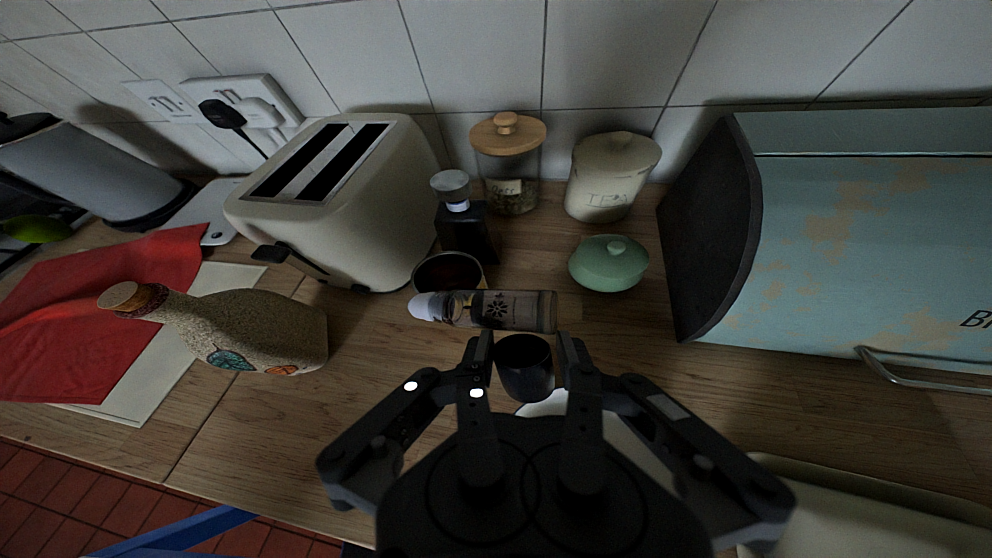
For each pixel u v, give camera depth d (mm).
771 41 294
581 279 353
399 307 405
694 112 373
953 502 224
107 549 338
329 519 274
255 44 379
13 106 571
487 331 175
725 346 324
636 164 346
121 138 613
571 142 446
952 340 240
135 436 342
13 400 386
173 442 333
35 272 543
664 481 245
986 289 215
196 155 628
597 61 335
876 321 243
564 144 451
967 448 252
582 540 69
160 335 422
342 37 354
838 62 301
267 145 562
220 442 327
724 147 287
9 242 651
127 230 574
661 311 357
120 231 592
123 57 428
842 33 279
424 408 135
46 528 1018
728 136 282
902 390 281
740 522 75
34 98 540
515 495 80
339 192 286
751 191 242
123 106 524
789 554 206
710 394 298
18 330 459
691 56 316
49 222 561
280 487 294
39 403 382
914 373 289
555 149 463
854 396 283
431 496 81
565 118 410
